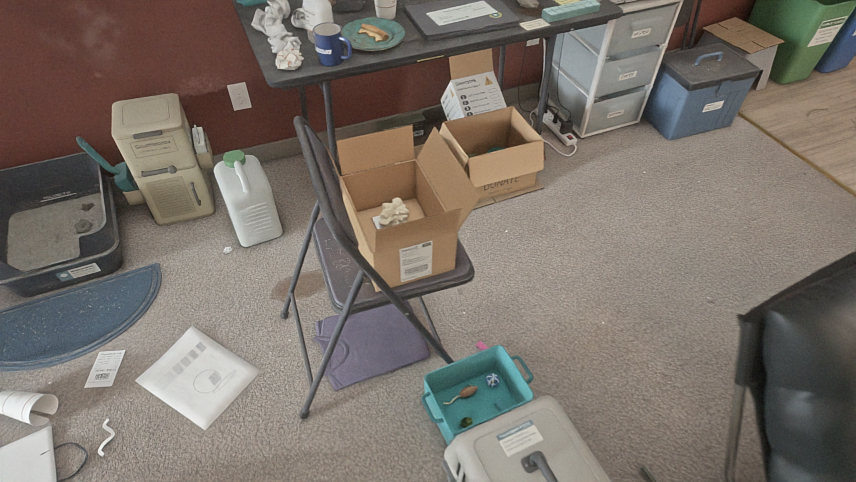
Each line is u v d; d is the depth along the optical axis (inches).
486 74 98.27
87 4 71.69
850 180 96.48
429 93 102.06
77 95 78.59
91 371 69.10
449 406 66.51
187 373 69.14
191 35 78.91
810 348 39.20
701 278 81.09
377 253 51.74
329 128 72.42
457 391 67.86
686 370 70.74
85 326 73.27
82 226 81.78
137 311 75.19
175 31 77.76
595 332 74.33
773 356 41.46
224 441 63.45
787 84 117.12
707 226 88.39
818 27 107.67
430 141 59.16
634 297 78.48
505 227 87.46
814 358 39.28
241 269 80.65
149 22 75.75
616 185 94.77
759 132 105.63
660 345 73.17
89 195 87.06
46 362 69.66
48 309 75.03
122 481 60.45
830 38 111.39
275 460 62.07
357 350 71.34
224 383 68.26
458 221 51.93
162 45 78.34
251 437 63.79
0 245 78.22
